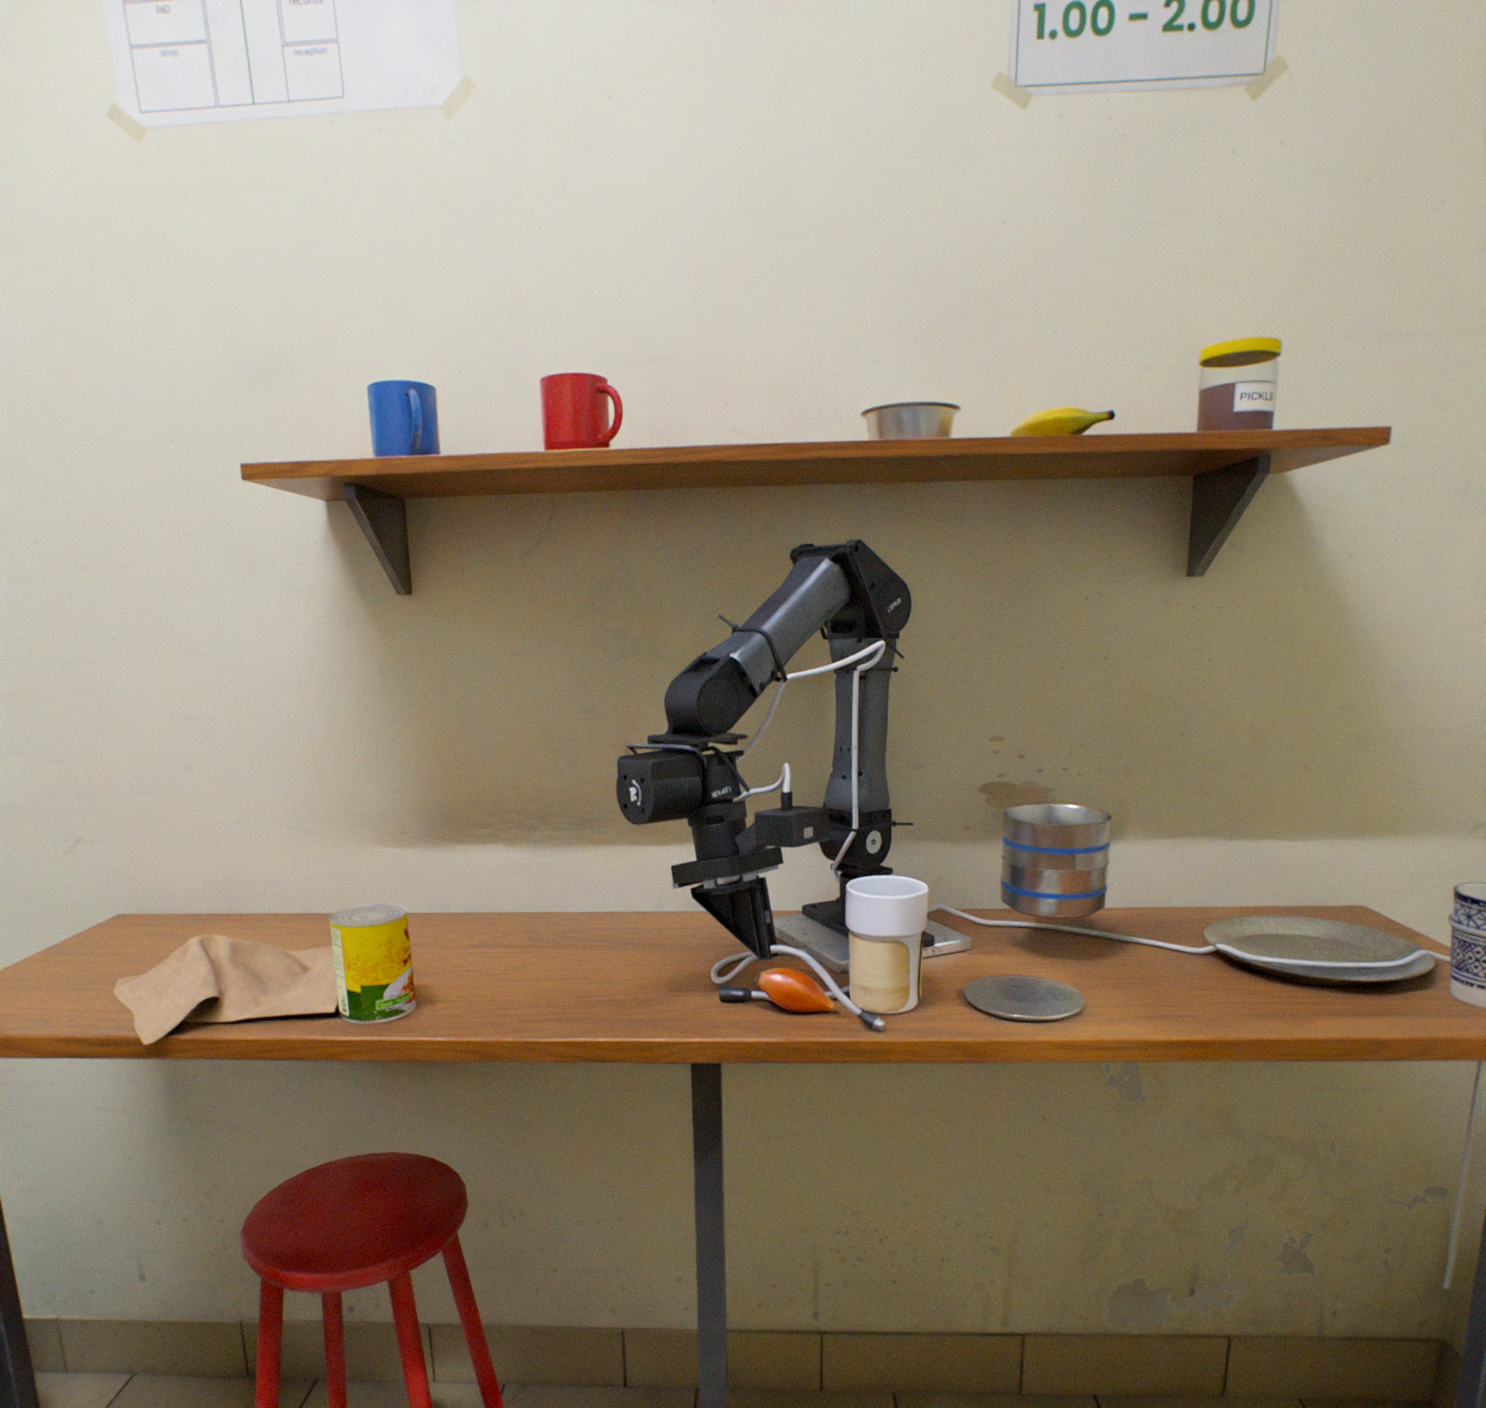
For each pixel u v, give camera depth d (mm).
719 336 1218
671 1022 986
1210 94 1135
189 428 1275
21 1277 1563
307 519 1291
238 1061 1462
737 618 1289
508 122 1180
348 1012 1000
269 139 1198
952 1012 993
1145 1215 1435
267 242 1223
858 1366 1503
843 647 1122
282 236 1221
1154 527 1238
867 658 1107
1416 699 1264
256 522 1296
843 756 1150
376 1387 1543
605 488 1237
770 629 1014
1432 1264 1428
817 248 1192
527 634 1308
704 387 1232
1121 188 1160
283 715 1348
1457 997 987
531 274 1215
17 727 1372
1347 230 1157
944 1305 1484
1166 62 1130
